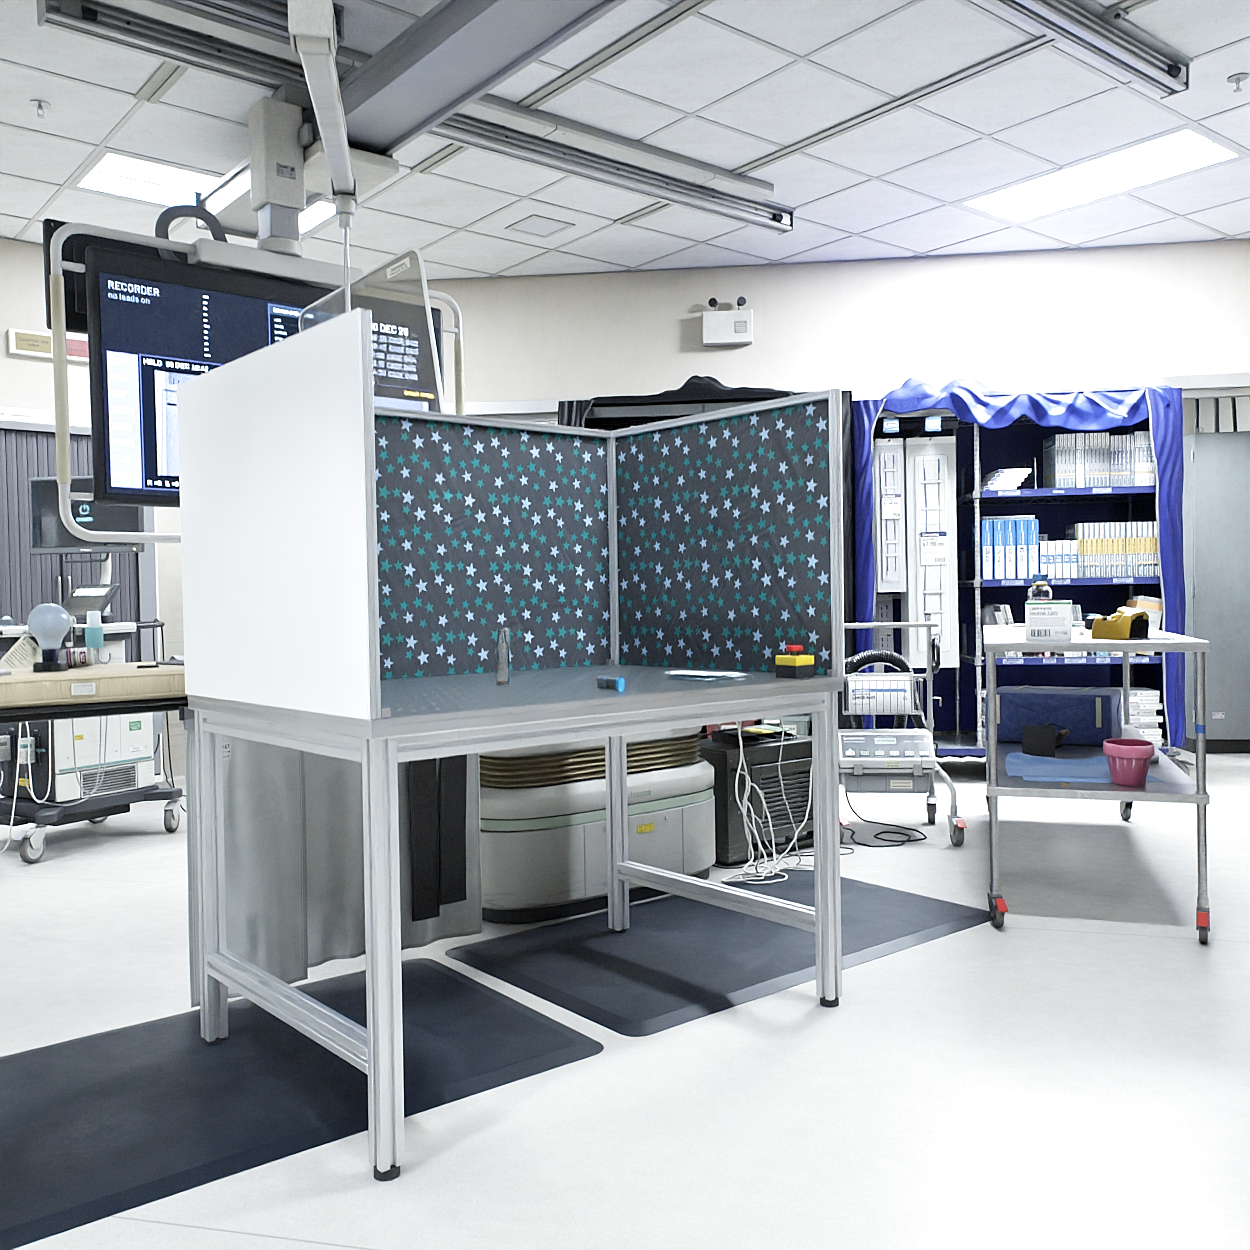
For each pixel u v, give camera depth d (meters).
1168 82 4.300
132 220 5.911
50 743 4.583
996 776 3.477
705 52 4.186
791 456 2.927
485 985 3.015
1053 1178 1.996
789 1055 2.531
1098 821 5.030
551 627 3.322
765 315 6.854
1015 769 3.766
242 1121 2.238
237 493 2.376
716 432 3.128
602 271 6.928
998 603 6.636
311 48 2.590
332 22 2.567
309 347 2.103
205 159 5.120
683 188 5.426
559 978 3.028
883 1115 2.238
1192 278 6.612
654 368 6.926
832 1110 2.261
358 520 1.980
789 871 4.152
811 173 5.395
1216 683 6.981
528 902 3.572
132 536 3.824
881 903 3.707
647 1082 2.403
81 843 4.951
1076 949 3.249
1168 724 5.900
